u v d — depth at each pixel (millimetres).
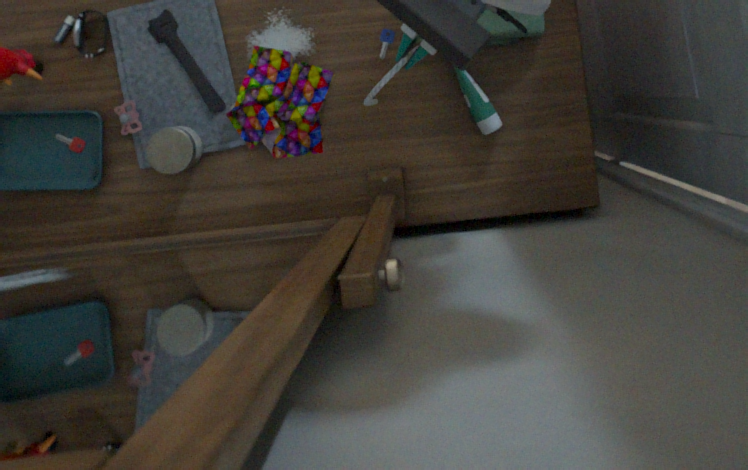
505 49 1118
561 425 463
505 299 744
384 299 790
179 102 1112
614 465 409
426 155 1108
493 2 545
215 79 1114
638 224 1036
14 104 1117
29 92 1118
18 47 1123
